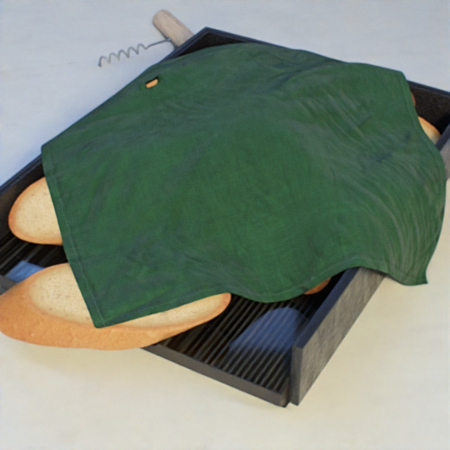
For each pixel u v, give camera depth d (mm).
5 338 629
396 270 629
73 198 662
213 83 728
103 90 885
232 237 642
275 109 669
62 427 568
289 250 631
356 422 571
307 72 718
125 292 598
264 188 643
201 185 649
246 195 646
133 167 660
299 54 800
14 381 598
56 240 652
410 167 672
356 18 1005
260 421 572
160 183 650
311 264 617
